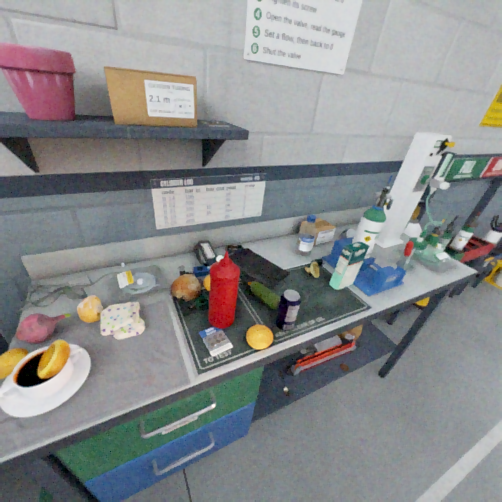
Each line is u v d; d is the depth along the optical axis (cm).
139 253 93.6
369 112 108.0
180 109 60.5
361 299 87.8
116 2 58.9
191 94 59.6
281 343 69.4
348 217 136.8
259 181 102.0
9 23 53.8
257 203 107.7
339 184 124.5
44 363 50.8
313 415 138.7
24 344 62.6
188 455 76.6
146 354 63.2
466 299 236.0
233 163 93.5
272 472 116.4
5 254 77.3
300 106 92.7
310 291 89.0
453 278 103.7
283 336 71.5
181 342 67.1
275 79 83.6
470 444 133.2
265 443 125.7
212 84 76.4
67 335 65.8
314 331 74.0
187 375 59.5
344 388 153.1
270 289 88.1
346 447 127.2
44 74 49.1
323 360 132.5
